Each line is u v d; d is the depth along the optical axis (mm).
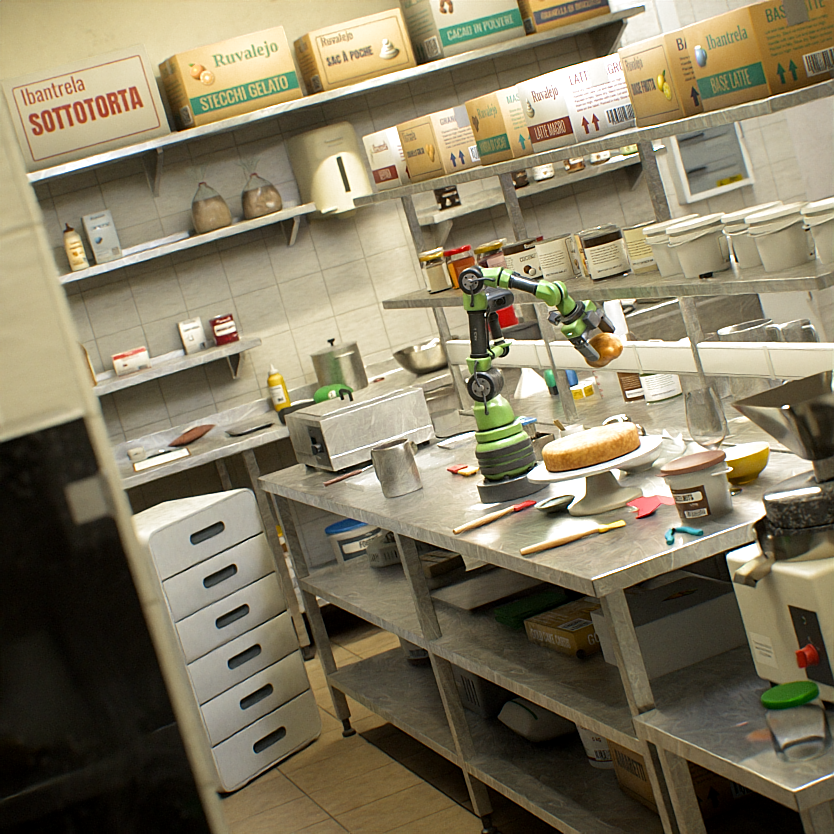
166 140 7982
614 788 4769
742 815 4366
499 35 8443
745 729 3646
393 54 8322
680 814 3887
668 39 4266
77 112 7907
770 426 3670
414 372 8261
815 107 10684
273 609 6673
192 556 6418
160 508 6746
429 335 8776
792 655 3665
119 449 8362
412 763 6195
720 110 4065
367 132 8668
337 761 6445
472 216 8819
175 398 8454
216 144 8475
